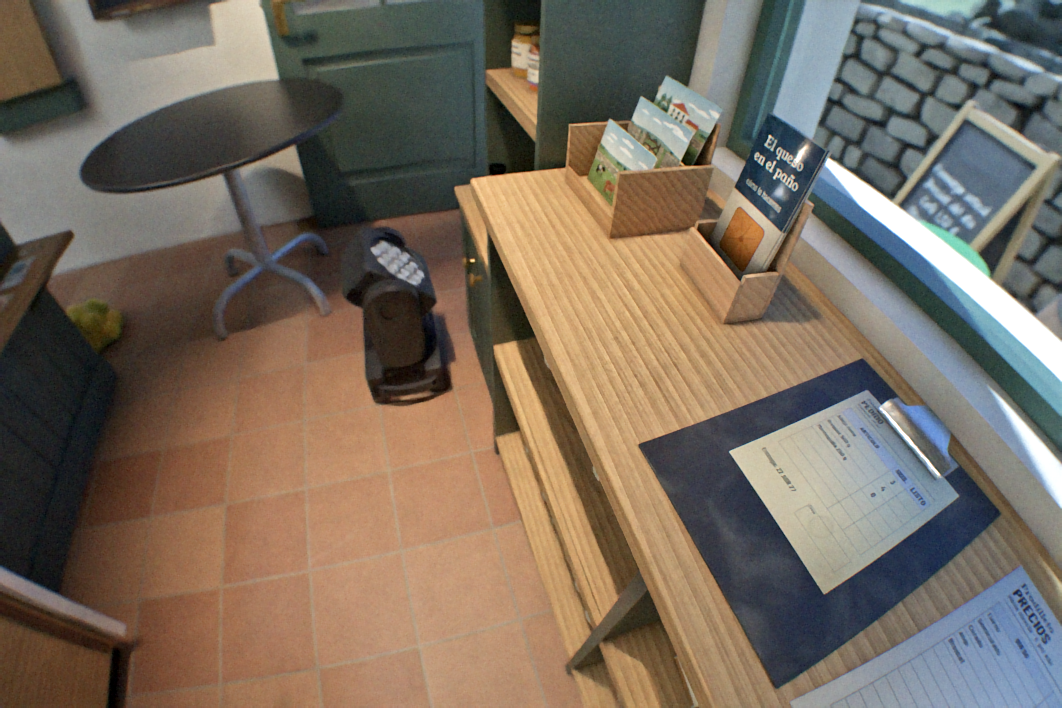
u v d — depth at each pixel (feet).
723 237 1.840
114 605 3.251
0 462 2.994
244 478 4.236
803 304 1.884
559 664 3.263
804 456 1.355
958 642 0.941
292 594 3.524
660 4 2.144
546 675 3.205
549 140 2.557
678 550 1.173
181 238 6.965
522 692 3.115
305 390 5.019
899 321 1.637
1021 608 0.976
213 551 3.706
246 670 3.065
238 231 7.235
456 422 4.807
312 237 6.377
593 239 2.148
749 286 1.652
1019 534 1.137
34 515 3.239
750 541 1.174
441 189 7.328
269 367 5.228
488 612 3.532
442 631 3.412
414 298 4.116
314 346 5.479
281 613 3.406
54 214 5.849
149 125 4.461
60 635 2.295
